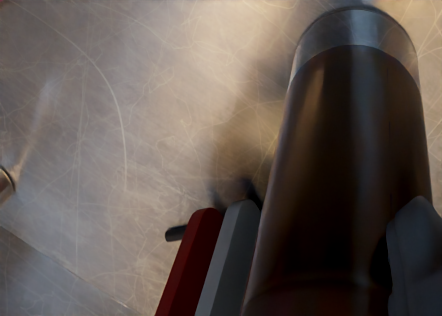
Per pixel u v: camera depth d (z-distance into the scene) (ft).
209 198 0.944
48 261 1.328
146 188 0.984
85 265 1.291
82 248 1.234
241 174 0.874
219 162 0.871
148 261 1.169
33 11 0.770
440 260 0.268
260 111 0.768
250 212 0.843
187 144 0.865
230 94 0.764
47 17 0.770
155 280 1.220
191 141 0.858
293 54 0.683
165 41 0.734
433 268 0.255
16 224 1.274
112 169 0.978
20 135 1.003
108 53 0.783
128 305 1.367
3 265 1.251
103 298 1.348
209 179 0.908
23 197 1.167
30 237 1.295
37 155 1.030
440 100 0.653
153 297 1.285
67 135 0.953
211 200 0.946
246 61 0.715
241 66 0.723
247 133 0.806
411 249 0.280
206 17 0.686
